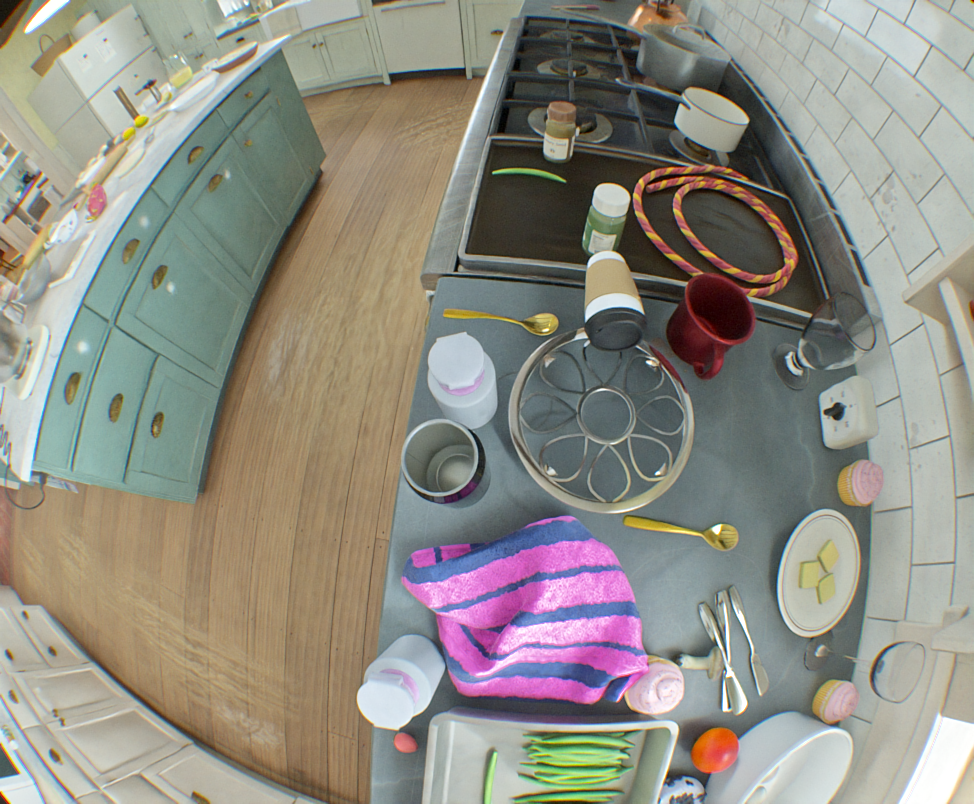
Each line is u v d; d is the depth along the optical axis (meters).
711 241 0.468
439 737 0.272
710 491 0.373
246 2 1.346
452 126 1.906
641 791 0.247
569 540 0.329
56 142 0.992
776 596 0.331
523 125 0.612
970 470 0.184
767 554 0.347
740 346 0.424
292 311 1.528
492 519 0.374
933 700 0.117
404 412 1.372
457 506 0.330
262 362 1.458
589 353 0.424
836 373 0.410
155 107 0.887
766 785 0.237
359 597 1.178
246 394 1.417
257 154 1.181
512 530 0.370
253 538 1.238
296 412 1.385
